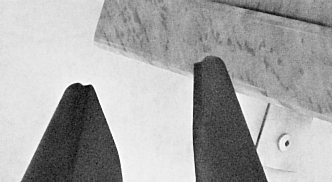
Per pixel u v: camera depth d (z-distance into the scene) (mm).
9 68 291
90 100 99
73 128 94
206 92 92
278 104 222
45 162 89
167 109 339
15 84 294
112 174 102
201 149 85
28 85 297
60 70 304
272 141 378
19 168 302
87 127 96
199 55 244
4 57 289
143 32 263
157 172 343
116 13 274
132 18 268
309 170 401
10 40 289
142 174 338
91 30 309
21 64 294
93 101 100
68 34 303
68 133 93
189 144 350
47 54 299
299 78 217
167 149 343
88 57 310
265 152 376
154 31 259
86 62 310
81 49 308
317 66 213
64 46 303
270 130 375
